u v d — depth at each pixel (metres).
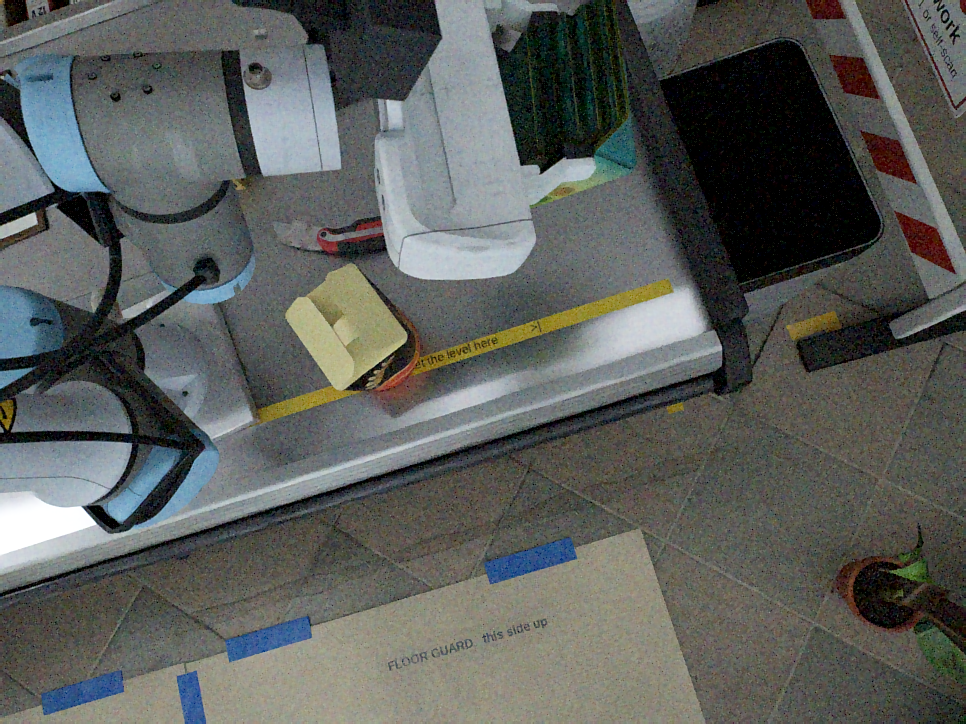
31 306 0.522
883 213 1.533
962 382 1.445
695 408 1.502
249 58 0.329
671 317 0.688
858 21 1.268
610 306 0.697
